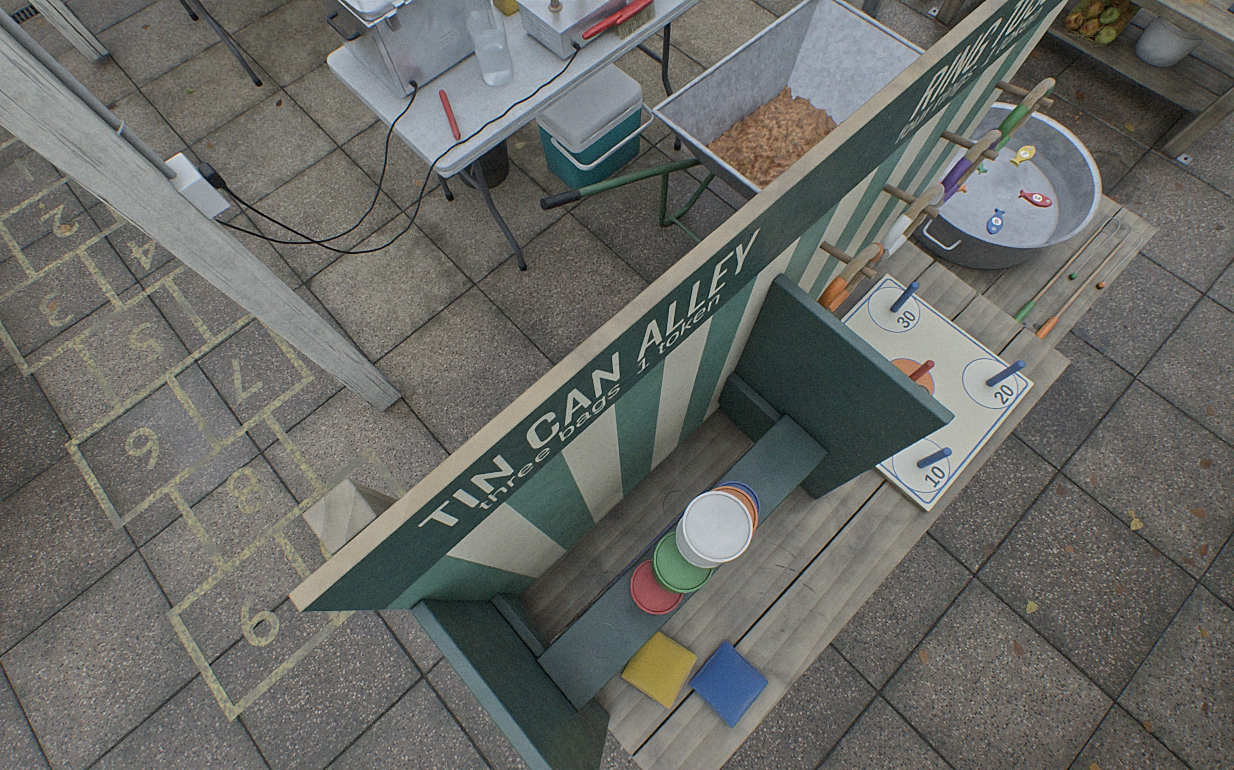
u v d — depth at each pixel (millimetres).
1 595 1911
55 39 2852
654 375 675
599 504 1046
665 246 2313
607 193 2413
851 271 782
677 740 1047
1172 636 1762
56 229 2436
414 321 2228
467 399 2107
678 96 1810
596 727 888
